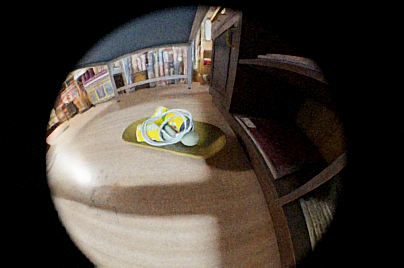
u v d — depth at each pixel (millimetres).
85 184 265
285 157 260
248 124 379
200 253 176
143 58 1127
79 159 358
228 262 152
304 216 130
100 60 423
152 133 348
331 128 204
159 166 363
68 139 537
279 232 170
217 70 492
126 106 878
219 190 307
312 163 240
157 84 1538
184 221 240
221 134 397
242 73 307
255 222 226
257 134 335
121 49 429
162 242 192
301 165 235
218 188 311
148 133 343
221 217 248
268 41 158
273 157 259
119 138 481
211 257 167
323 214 70
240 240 194
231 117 445
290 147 298
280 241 152
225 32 240
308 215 114
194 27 284
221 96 523
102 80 968
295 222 129
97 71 1032
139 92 1363
